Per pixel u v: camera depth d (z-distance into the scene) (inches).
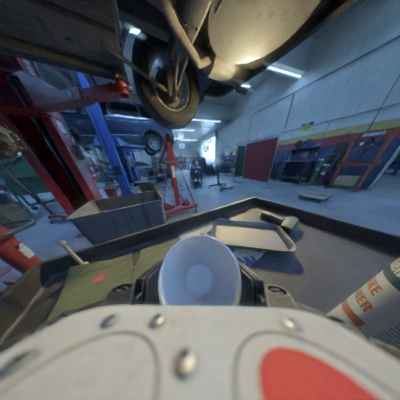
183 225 16.20
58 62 30.76
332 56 132.27
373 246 11.71
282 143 203.61
